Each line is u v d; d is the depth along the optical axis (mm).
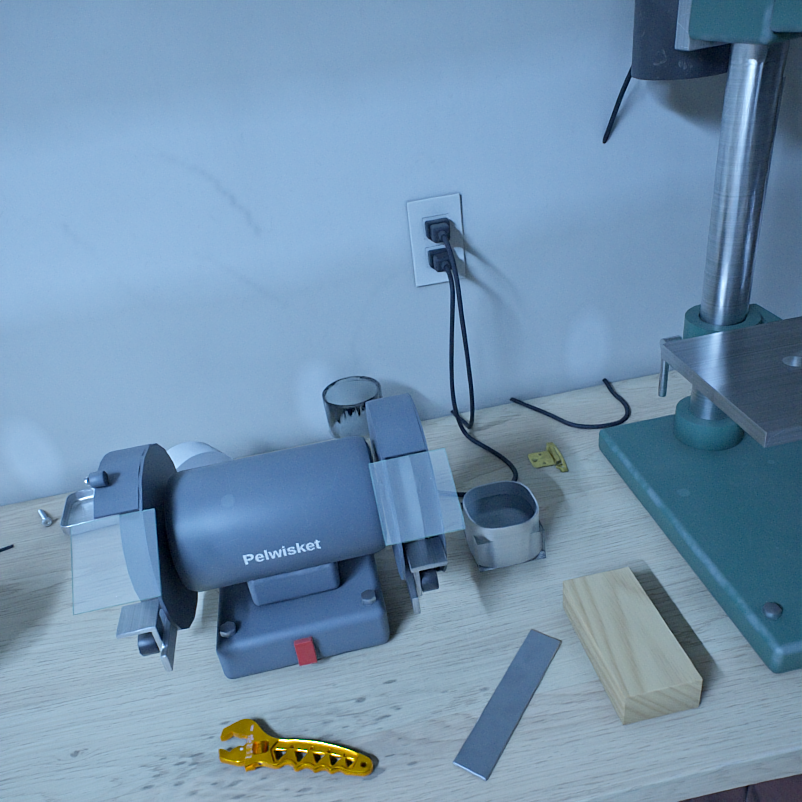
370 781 606
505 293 1000
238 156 850
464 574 796
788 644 630
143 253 886
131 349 945
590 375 1095
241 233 895
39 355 928
